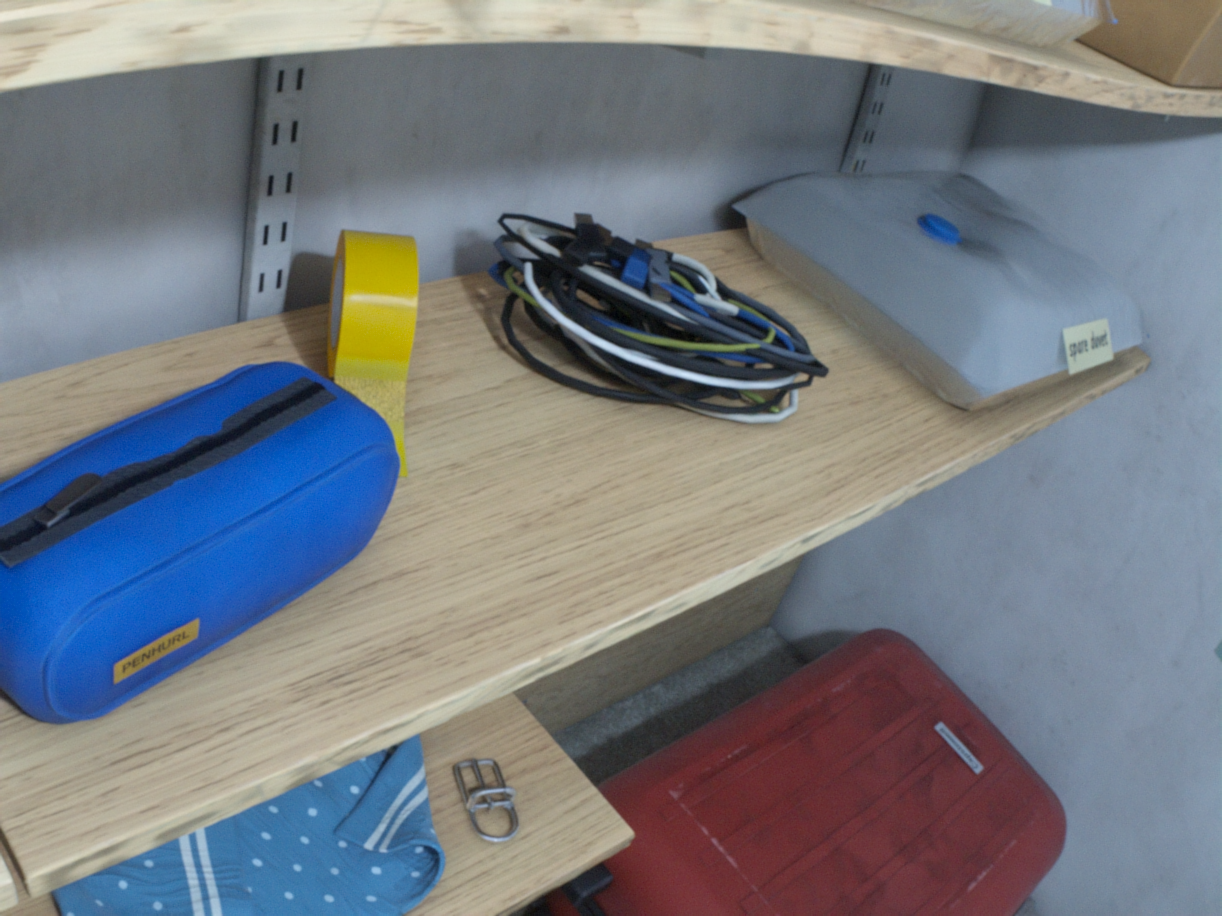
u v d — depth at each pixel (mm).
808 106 805
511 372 647
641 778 1036
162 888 709
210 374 616
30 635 391
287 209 618
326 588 508
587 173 738
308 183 628
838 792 1036
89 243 581
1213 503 847
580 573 531
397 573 519
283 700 461
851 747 1079
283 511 447
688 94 729
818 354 715
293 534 451
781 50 300
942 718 1119
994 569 1157
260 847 740
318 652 481
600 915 1028
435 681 476
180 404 475
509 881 739
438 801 780
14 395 588
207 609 434
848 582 1374
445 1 234
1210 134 723
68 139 530
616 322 649
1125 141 798
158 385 604
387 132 629
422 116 633
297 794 766
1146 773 1006
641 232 812
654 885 965
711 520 571
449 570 524
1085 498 1008
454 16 238
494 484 572
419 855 744
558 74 659
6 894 394
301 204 636
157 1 200
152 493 428
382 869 729
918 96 873
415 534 539
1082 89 421
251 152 593
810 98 799
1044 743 1146
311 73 574
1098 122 817
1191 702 928
